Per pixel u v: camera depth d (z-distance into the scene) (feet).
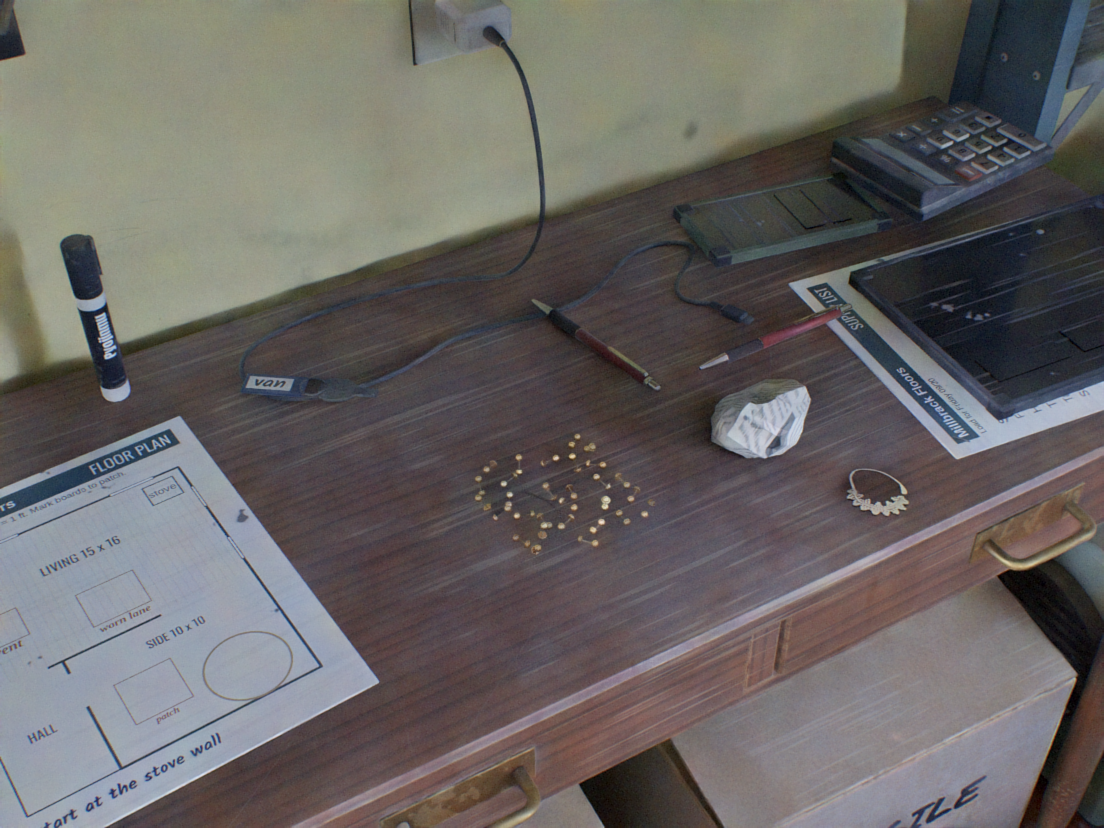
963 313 3.390
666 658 2.671
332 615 2.743
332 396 3.206
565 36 3.562
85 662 2.652
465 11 3.198
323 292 3.537
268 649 2.673
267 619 2.729
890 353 3.336
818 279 3.560
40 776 2.463
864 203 3.767
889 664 4.202
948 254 3.575
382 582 2.806
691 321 3.440
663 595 2.777
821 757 3.989
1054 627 4.780
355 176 3.488
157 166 3.199
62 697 2.591
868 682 4.157
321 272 3.608
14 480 3.031
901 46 4.206
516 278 3.578
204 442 3.119
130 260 3.305
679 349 3.359
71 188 3.124
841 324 3.421
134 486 3.008
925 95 4.391
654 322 3.438
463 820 2.748
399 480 3.026
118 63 3.010
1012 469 3.042
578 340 3.386
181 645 2.682
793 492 2.993
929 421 3.153
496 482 3.020
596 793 4.774
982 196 3.855
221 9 3.057
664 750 4.050
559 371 3.299
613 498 2.981
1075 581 4.653
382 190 3.554
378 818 2.594
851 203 3.766
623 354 3.345
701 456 3.078
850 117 4.275
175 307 3.445
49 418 3.182
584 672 2.635
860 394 3.232
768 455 3.018
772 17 3.878
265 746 2.514
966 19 4.282
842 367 3.305
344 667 2.640
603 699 2.635
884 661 4.207
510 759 2.693
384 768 2.478
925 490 2.995
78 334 3.351
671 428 3.147
